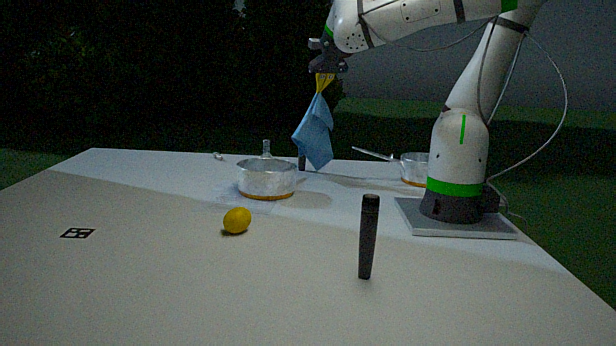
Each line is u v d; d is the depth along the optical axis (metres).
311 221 1.149
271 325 0.708
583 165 6.111
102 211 1.137
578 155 6.773
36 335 0.649
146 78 6.706
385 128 8.236
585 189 4.926
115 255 0.908
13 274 0.812
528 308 0.795
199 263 0.896
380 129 8.098
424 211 1.178
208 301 0.765
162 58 7.633
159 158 1.686
